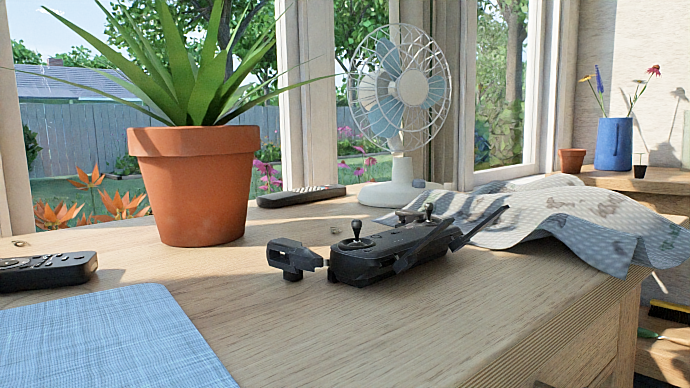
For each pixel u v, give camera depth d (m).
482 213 0.581
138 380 0.247
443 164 1.138
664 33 1.684
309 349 0.281
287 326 0.314
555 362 0.445
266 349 0.282
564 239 0.428
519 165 1.780
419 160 1.065
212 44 0.494
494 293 0.364
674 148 1.705
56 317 0.332
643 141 1.775
